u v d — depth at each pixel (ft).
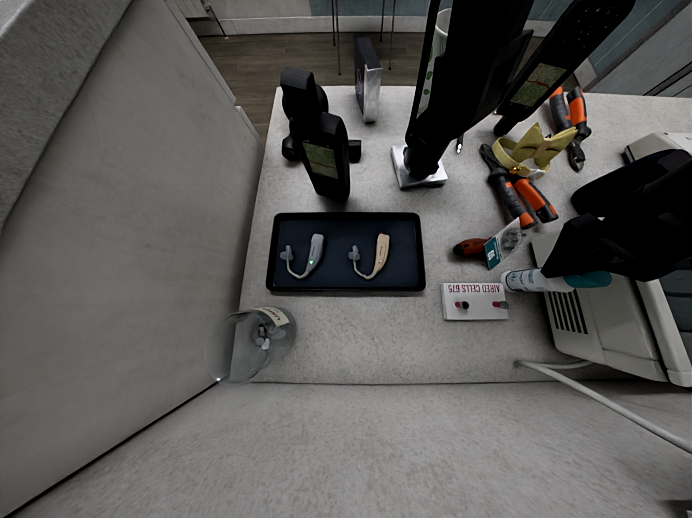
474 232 0.854
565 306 0.665
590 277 0.478
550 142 0.768
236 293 0.809
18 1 0.261
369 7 4.544
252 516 0.278
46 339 0.295
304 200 0.898
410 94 1.076
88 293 0.347
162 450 0.392
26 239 0.276
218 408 0.545
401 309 0.771
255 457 0.383
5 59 0.247
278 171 0.942
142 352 0.440
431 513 0.284
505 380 0.701
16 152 0.260
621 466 0.351
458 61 0.455
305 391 0.657
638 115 1.044
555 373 0.519
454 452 0.398
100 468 0.345
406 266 0.800
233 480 0.333
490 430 0.461
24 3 0.260
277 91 1.089
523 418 0.502
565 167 0.947
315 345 0.738
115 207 0.387
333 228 0.845
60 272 0.311
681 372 0.416
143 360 0.442
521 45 0.421
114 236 0.387
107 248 0.375
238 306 0.823
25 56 0.263
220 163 0.701
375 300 0.781
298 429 0.469
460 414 0.527
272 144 0.986
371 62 0.774
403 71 4.573
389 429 0.472
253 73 4.591
